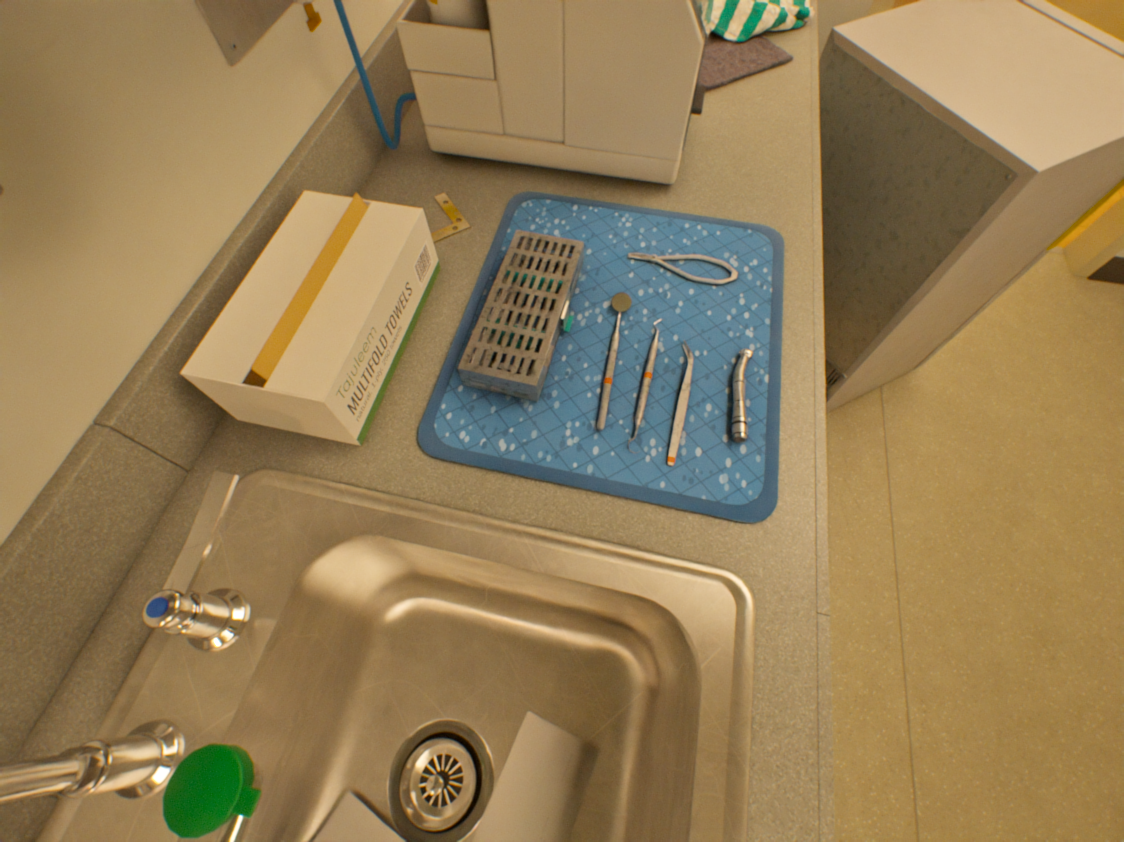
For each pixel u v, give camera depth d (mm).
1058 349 1659
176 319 466
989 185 853
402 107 711
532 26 550
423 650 606
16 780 287
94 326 406
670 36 529
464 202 683
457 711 578
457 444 509
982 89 887
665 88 574
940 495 1429
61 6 346
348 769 550
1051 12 1008
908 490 1437
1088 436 1511
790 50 851
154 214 437
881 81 945
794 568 454
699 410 525
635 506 482
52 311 375
